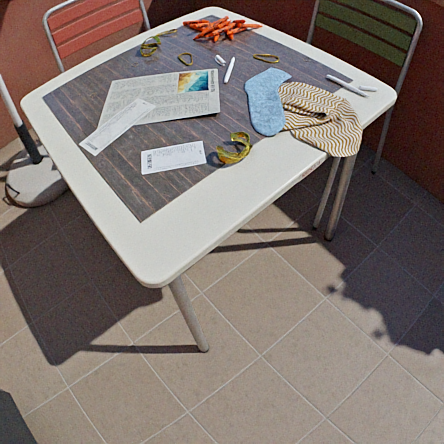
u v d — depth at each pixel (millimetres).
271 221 1544
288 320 1278
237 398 1101
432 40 1169
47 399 1047
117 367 1157
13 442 718
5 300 1290
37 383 1082
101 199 686
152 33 1115
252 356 1196
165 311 1301
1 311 1256
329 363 1170
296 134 778
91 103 876
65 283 1359
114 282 1371
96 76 958
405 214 1553
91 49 1952
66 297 1321
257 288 1359
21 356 1143
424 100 1371
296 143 770
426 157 1532
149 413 1057
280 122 785
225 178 713
